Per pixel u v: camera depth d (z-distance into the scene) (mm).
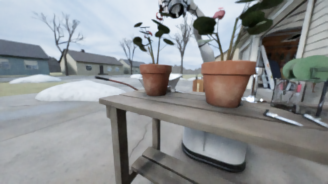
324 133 146
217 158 670
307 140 129
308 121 183
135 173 471
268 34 3748
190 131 736
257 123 172
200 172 435
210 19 219
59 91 2258
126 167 363
